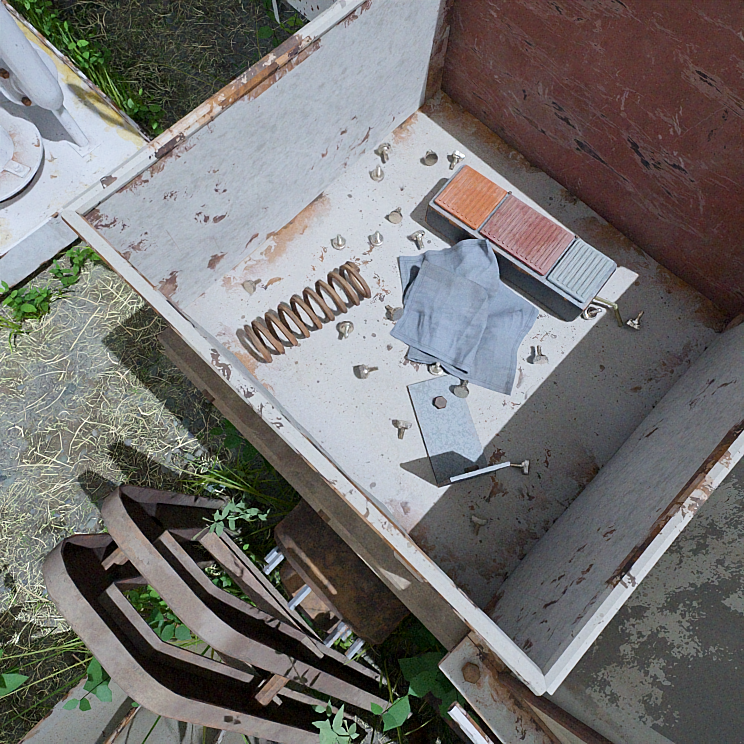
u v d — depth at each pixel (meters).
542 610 0.493
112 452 1.782
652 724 0.478
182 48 2.245
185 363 0.744
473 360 0.711
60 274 1.881
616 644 0.570
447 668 0.630
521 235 0.706
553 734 0.610
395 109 0.779
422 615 0.700
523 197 0.787
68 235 1.877
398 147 0.808
